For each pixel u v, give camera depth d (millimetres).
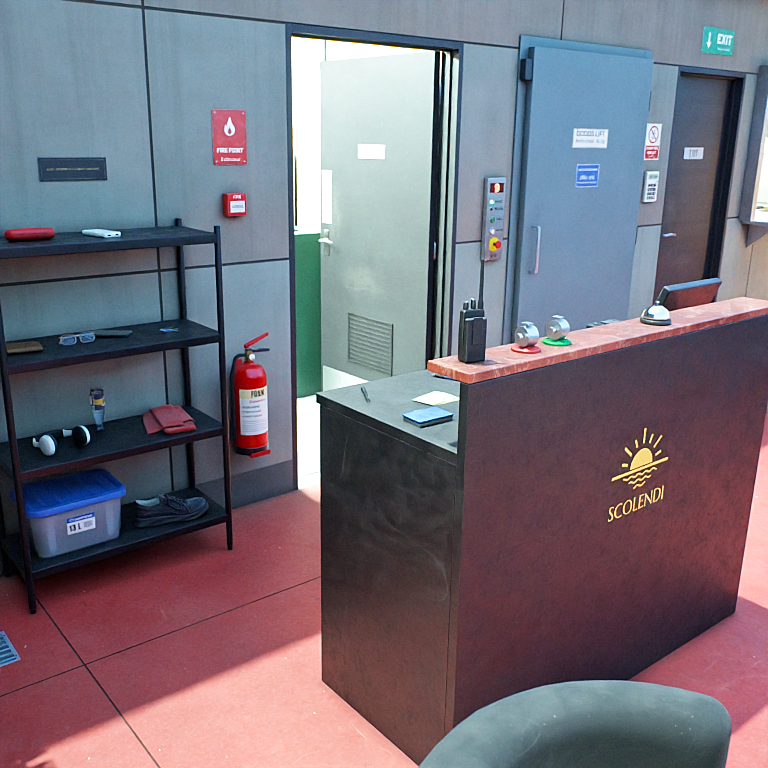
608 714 962
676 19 4896
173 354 3368
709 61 5200
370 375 4813
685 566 2648
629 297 5156
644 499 2394
